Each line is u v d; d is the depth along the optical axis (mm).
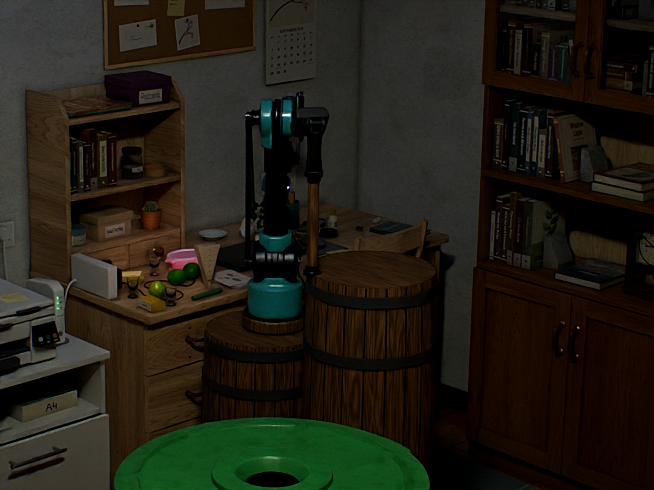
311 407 4439
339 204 6298
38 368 4820
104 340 5066
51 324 4849
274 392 4640
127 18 5374
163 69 5533
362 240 5368
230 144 5824
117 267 5280
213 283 5178
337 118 6195
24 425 4875
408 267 4452
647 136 5297
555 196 5435
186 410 5074
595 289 5210
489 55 5309
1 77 5072
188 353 5032
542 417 5414
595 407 5241
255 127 5896
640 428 5123
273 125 4583
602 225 5491
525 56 5297
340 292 4292
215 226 5851
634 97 4920
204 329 5061
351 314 4290
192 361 5051
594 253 5536
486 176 5444
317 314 4363
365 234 5778
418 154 6083
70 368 4876
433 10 5907
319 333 4364
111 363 5059
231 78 5765
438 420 6032
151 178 5342
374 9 6124
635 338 5078
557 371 5322
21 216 5231
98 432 5011
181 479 3456
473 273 5522
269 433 3711
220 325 4800
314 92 6078
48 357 4872
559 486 5441
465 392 6103
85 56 5288
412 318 4316
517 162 5372
